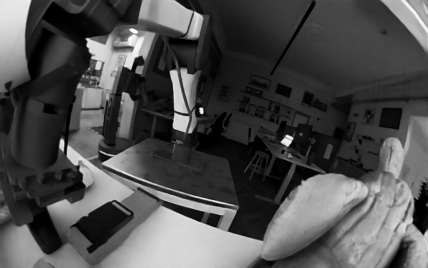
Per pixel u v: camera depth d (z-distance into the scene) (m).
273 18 2.576
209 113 6.376
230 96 6.070
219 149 4.088
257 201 1.991
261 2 2.141
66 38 0.051
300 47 3.370
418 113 1.070
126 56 4.029
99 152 1.579
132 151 0.490
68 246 0.103
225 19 3.256
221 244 0.228
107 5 0.057
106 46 3.660
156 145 0.626
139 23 0.109
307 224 0.071
